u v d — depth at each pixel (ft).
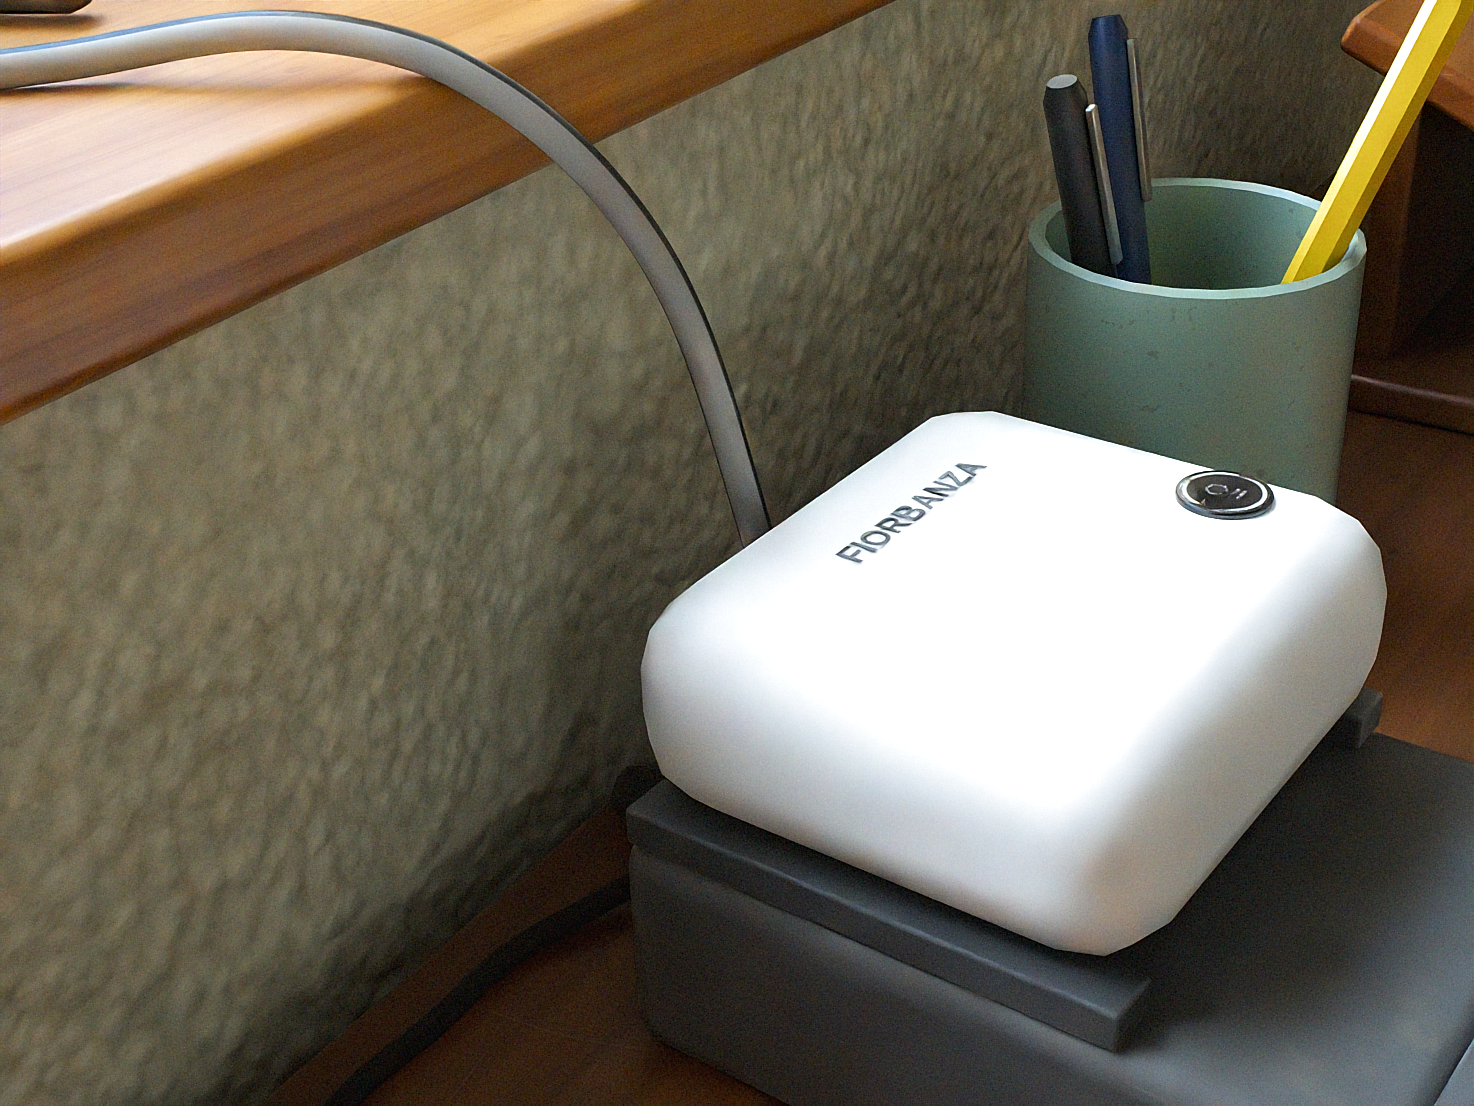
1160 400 1.580
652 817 1.234
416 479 1.394
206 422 1.216
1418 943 1.150
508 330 1.438
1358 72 2.960
